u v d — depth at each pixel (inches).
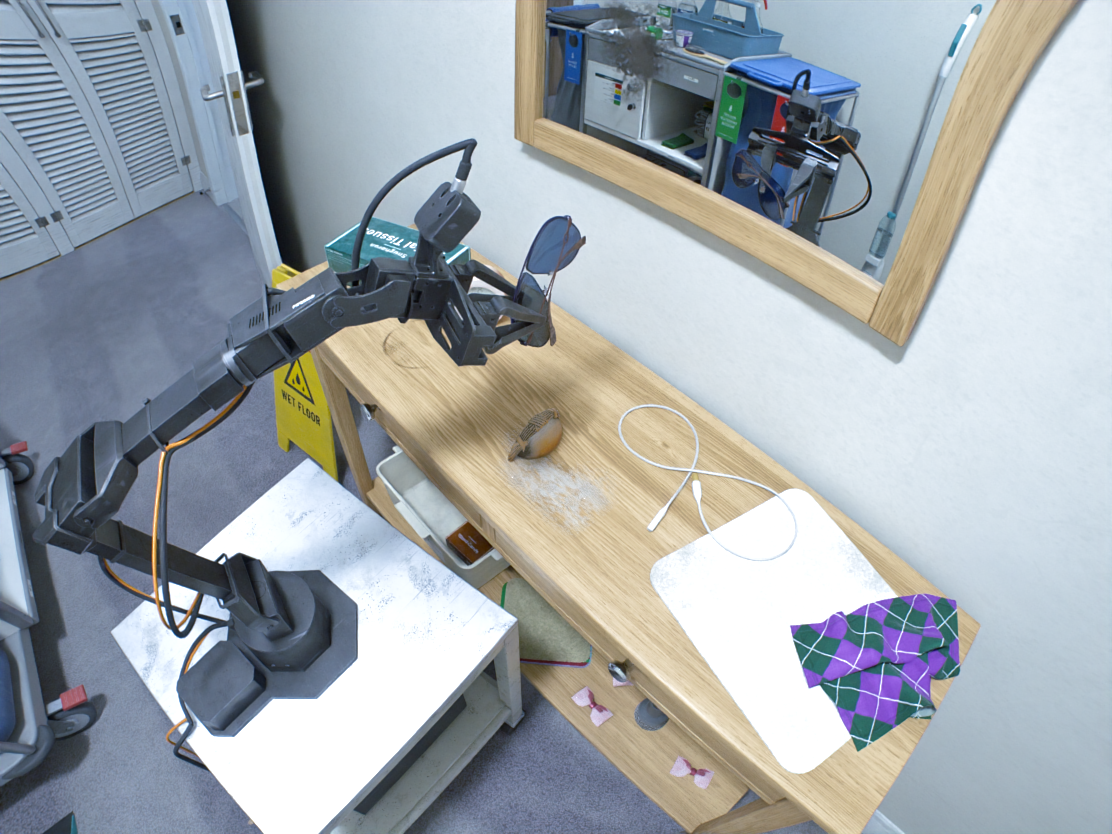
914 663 22.76
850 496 29.27
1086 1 12.94
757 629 24.74
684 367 34.52
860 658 22.58
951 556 25.41
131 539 20.91
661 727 43.37
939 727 30.60
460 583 34.44
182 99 104.43
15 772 36.51
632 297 34.89
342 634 31.41
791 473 30.84
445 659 31.24
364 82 44.96
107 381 77.63
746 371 30.99
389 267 19.87
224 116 63.31
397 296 19.88
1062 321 16.80
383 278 19.77
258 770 25.78
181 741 25.95
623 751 42.12
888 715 21.63
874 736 21.09
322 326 19.27
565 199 34.83
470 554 51.71
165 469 18.21
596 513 28.86
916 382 23.27
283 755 26.58
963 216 18.13
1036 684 23.76
